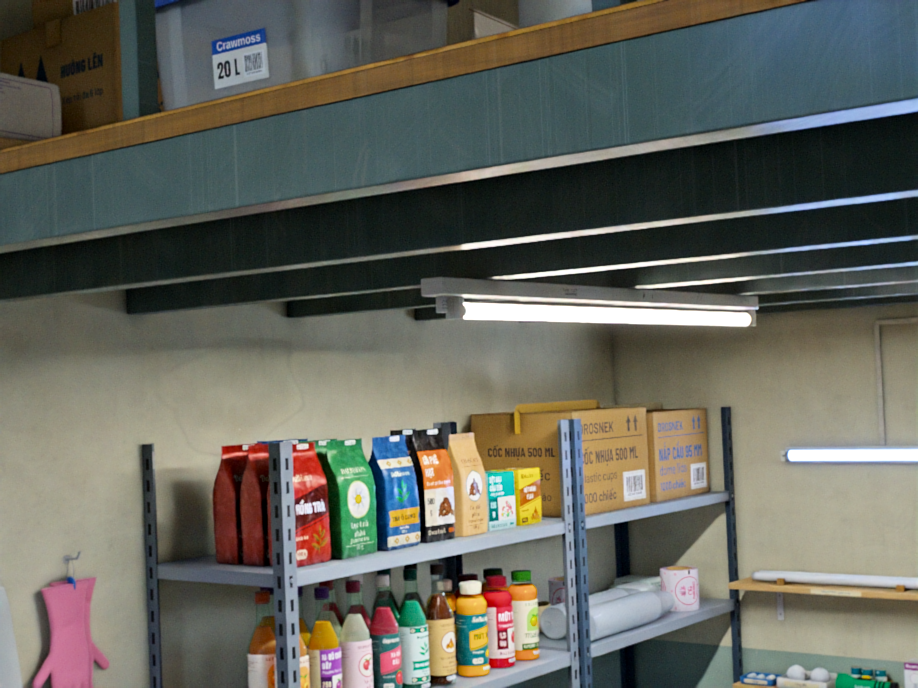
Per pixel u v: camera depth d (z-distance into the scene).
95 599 3.081
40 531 2.977
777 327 4.514
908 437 4.251
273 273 2.900
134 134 1.561
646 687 4.813
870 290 3.730
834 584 4.249
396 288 2.714
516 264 2.520
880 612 4.305
